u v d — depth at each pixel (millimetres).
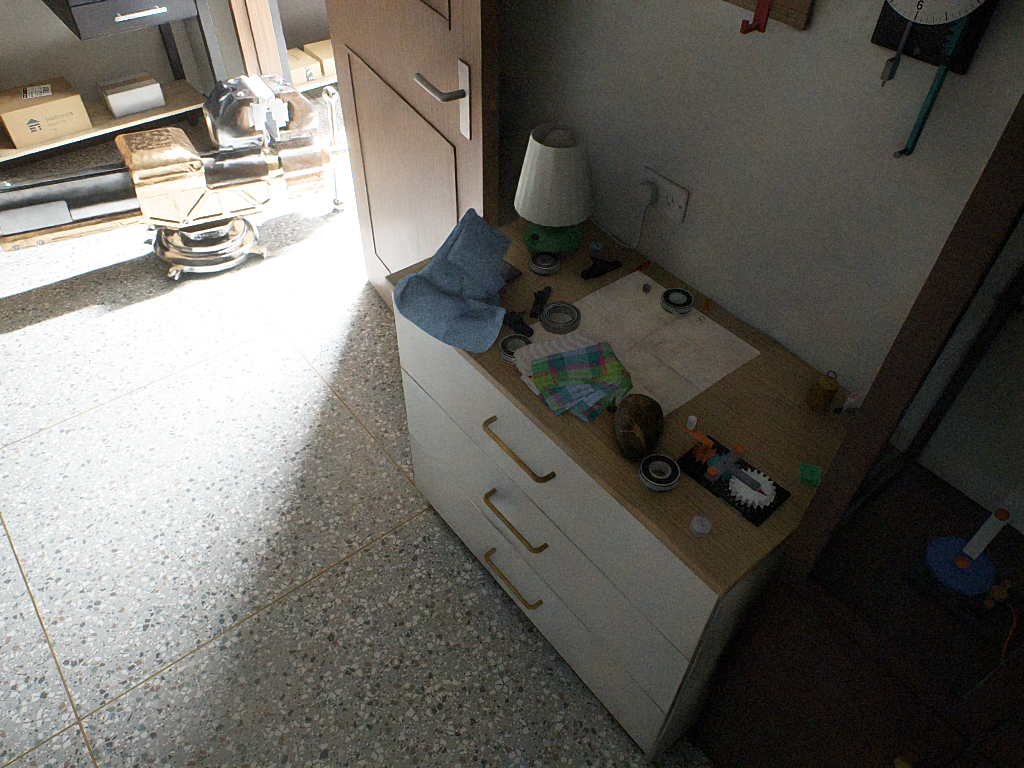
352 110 2116
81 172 2356
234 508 1957
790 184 1174
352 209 2967
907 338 725
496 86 1411
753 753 1332
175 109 3060
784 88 1109
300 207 2968
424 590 1804
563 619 1503
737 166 1239
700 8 1162
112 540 1880
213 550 1867
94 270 2652
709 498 1083
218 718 1582
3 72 2911
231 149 2522
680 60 1236
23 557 1840
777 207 1212
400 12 1593
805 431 1179
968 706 874
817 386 1181
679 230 1411
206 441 2114
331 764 1524
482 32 1326
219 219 2615
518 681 1653
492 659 1687
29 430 2126
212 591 1788
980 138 928
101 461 2055
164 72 3280
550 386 1209
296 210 2952
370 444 2120
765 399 1226
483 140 1473
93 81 3125
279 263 2707
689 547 1024
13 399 2209
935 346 705
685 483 1101
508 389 1228
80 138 2890
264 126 2497
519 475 1360
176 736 1555
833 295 1201
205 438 2121
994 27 864
